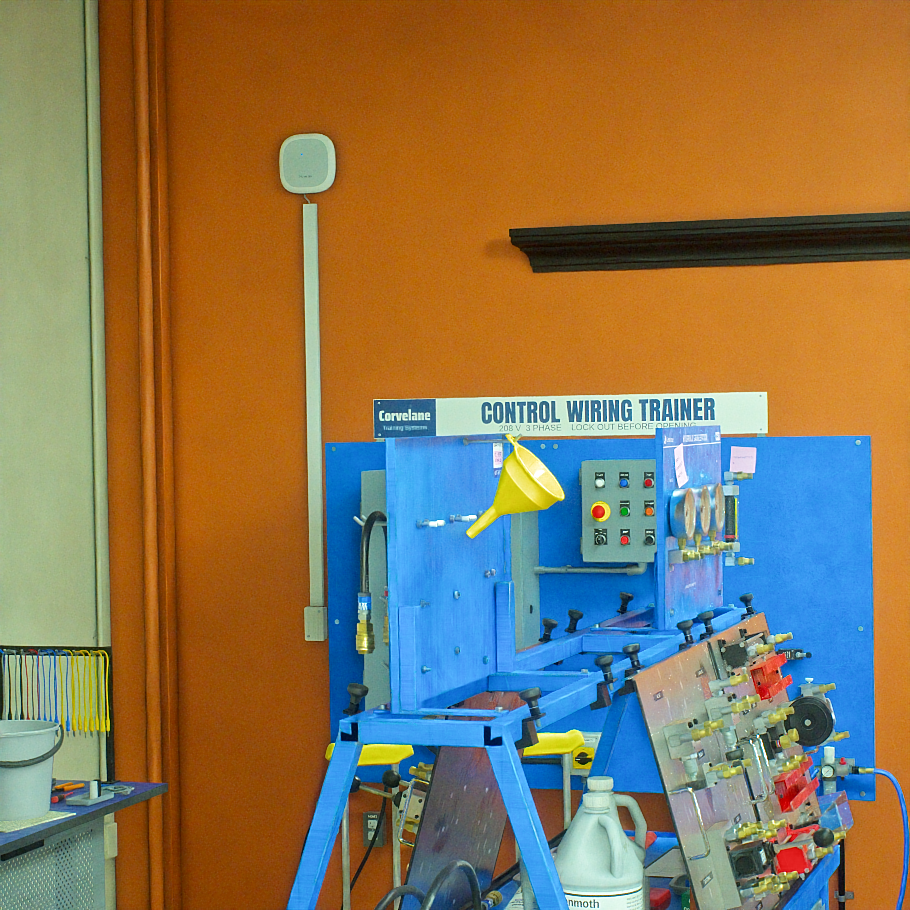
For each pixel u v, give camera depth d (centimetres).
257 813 774.1
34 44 734.2
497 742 304.7
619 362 730.7
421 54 749.2
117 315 777.9
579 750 683.0
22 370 724.4
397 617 313.6
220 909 779.3
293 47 763.3
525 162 738.9
